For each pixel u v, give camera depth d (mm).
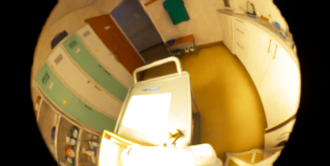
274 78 291
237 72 1064
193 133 804
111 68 1166
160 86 493
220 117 847
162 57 2429
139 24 2574
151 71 2203
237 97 863
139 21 2473
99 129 761
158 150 61
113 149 191
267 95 423
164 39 1886
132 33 2888
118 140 285
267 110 392
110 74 1137
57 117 287
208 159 90
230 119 760
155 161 51
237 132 610
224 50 1497
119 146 204
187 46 1845
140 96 517
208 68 1419
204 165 81
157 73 2020
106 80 1056
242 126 613
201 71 1454
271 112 308
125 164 92
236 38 934
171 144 264
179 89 419
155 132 324
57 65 334
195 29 1561
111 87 1123
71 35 461
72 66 557
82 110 624
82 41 662
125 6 1925
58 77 358
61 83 399
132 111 464
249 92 782
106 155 178
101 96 935
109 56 1140
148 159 52
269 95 383
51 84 249
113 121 1011
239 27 701
